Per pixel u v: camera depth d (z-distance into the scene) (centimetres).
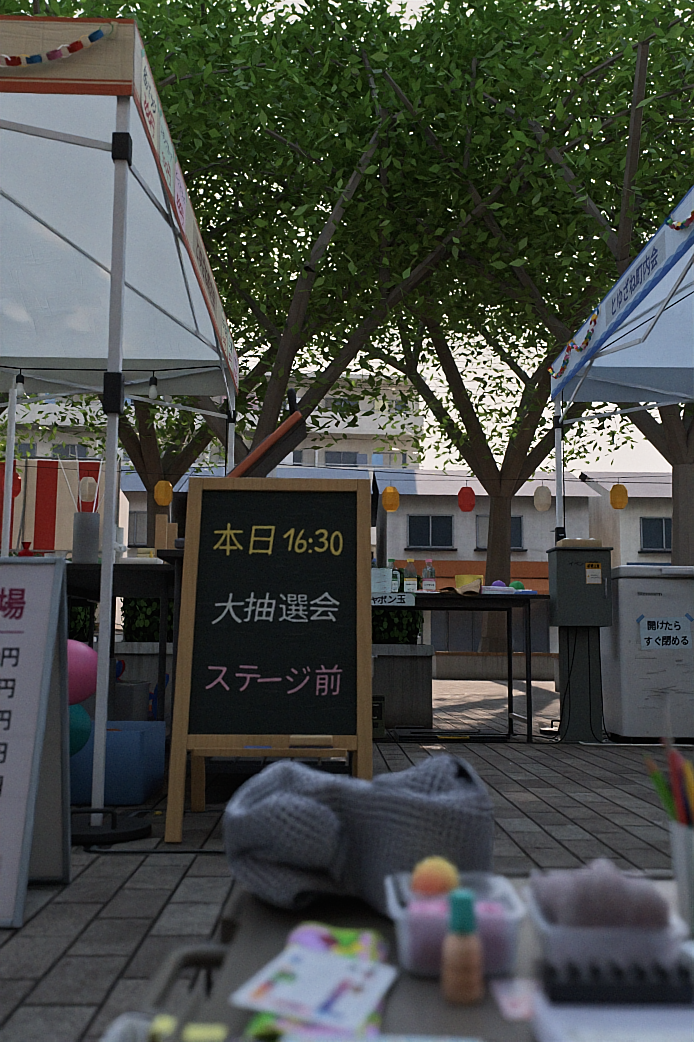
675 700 478.3
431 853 77.3
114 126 326.4
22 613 175.3
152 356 556.4
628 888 62.1
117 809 275.0
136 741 282.5
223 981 63.6
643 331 541.6
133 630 572.1
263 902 83.3
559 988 54.4
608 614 484.1
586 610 484.1
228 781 332.8
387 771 363.5
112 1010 122.8
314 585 248.5
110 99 309.1
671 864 209.9
